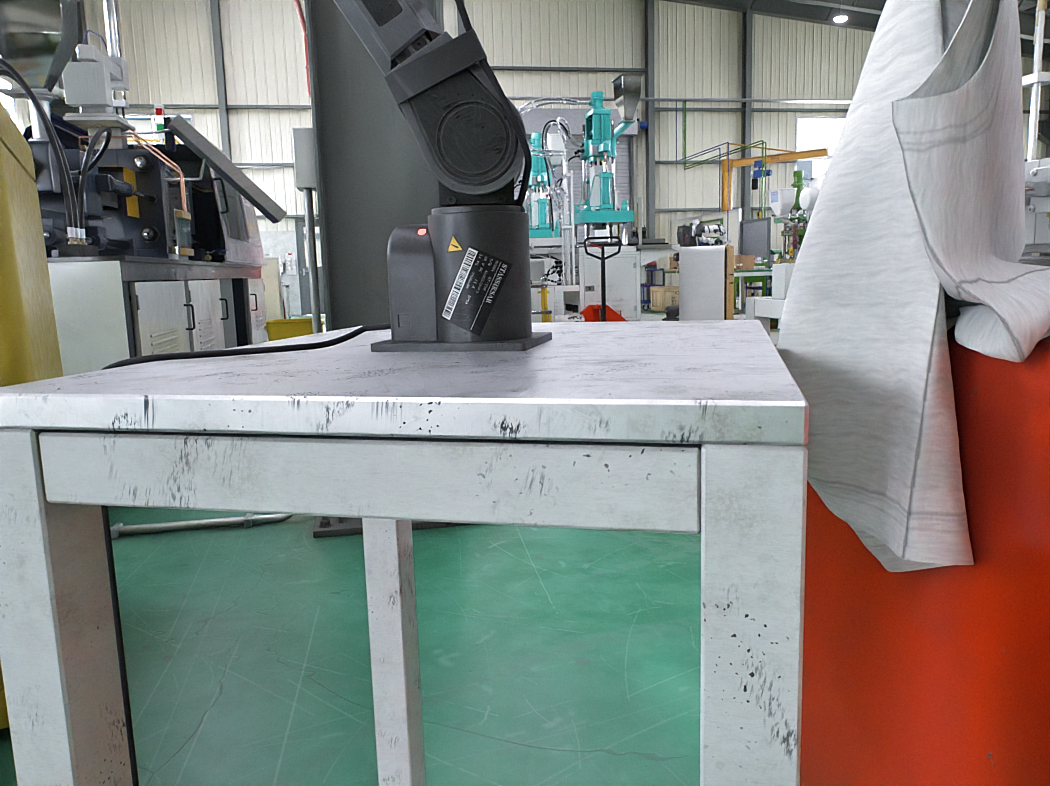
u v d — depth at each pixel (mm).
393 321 515
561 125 8786
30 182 2002
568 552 2589
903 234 417
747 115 19863
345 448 325
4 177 1501
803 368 460
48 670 378
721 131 20100
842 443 459
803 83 20307
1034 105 2716
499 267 490
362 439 325
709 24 19663
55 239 3370
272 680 1822
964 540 404
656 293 15747
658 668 1825
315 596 2293
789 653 293
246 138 18133
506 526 2870
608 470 300
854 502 462
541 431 302
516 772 1462
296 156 2754
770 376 342
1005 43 414
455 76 461
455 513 318
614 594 2245
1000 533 399
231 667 1889
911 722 476
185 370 430
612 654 1898
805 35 20123
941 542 401
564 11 18996
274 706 1711
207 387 360
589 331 614
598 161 8792
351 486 327
